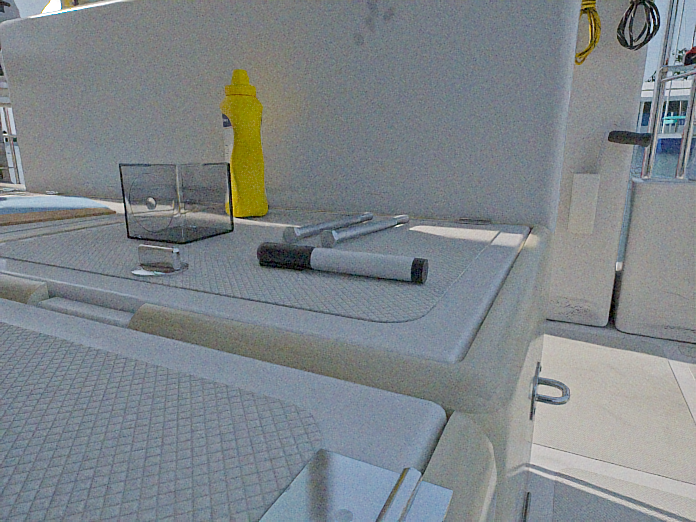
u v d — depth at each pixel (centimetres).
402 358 20.8
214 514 11.7
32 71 91.8
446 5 55.7
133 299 29.4
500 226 55.5
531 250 42.7
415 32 58.0
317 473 13.1
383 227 50.6
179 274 34.0
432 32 57.1
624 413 95.4
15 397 17.2
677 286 127.7
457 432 15.4
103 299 30.4
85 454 14.0
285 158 70.4
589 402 99.6
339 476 12.9
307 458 13.8
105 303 30.3
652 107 142.7
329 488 12.5
